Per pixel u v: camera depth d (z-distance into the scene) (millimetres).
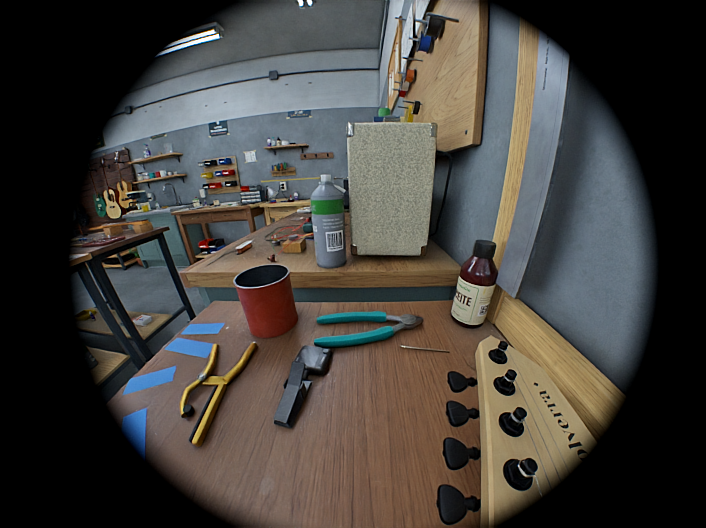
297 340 252
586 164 146
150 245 2506
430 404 171
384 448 138
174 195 2648
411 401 175
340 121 2318
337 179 2611
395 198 391
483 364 128
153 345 1268
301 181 2618
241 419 155
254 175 2573
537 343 189
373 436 147
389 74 1266
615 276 127
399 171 370
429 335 257
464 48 290
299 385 172
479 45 251
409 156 358
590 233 149
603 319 136
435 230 536
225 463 121
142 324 1195
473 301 246
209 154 2436
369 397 180
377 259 458
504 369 122
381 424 156
